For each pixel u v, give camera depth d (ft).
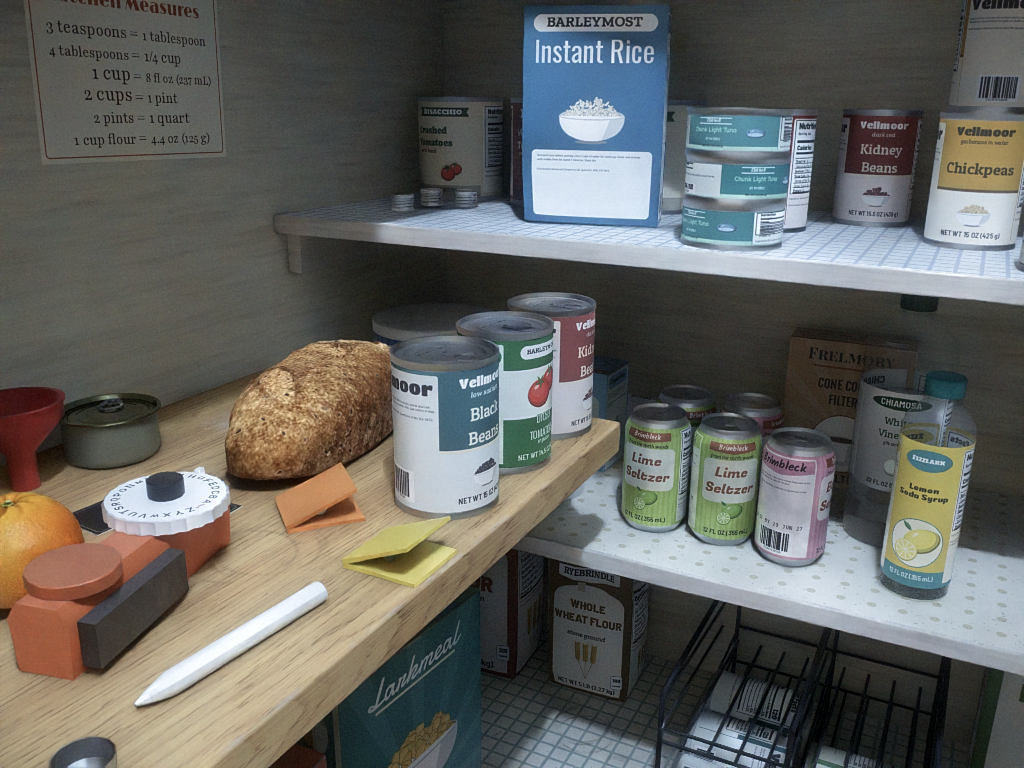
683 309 3.742
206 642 1.603
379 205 3.392
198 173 2.807
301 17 3.106
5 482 2.245
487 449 2.078
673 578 2.787
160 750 1.336
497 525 2.062
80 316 2.507
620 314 3.876
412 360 2.034
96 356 2.574
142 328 2.704
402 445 2.065
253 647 1.591
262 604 1.725
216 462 2.383
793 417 3.381
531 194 2.935
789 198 2.778
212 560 1.885
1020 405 3.258
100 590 1.509
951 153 2.521
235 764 1.363
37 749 1.333
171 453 2.438
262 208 3.079
